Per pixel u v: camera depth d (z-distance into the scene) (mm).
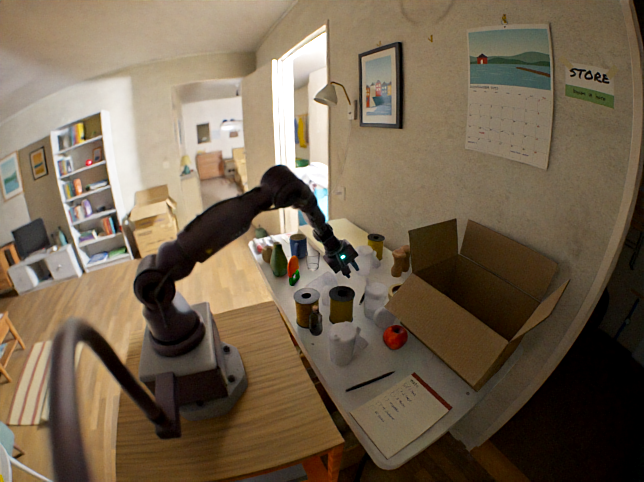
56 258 2006
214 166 6875
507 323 640
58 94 1462
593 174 351
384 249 1236
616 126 244
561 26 243
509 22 372
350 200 1486
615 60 159
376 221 1304
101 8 619
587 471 443
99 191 2337
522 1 291
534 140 482
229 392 485
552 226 506
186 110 6044
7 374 734
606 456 431
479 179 707
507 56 439
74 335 121
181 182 3067
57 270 2056
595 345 1197
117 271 2441
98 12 640
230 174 7594
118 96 1986
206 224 393
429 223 972
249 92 2502
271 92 2102
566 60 290
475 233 713
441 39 612
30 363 1004
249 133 2798
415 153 938
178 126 4533
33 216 1854
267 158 2562
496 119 569
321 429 455
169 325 396
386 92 943
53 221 2084
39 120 1433
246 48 2426
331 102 1174
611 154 285
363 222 1417
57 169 1734
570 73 300
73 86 1541
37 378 926
